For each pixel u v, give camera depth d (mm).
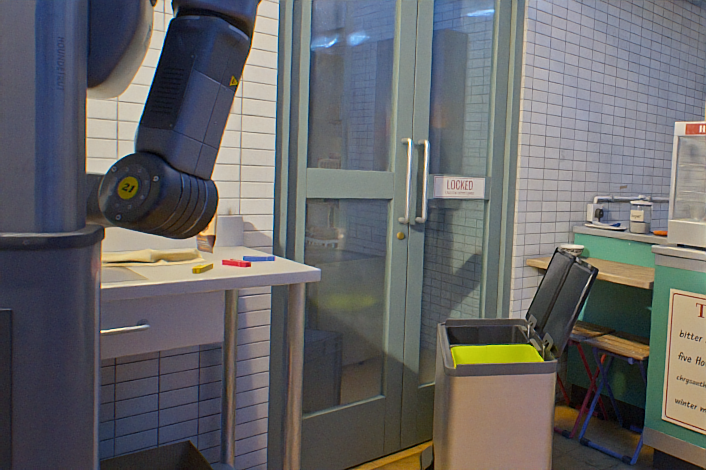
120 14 758
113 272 1301
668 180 3608
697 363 2196
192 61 827
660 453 2359
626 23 3174
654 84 3414
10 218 634
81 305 669
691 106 3735
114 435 1631
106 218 788
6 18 620
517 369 1917
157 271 1345
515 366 1914
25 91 631
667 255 2283
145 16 818
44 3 633
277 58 1867
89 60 747
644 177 3416
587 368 2665
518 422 1931
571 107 2905
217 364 1811
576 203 2991
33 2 628
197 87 827
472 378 1880
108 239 1560
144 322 1234
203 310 1323
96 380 716
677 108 3616
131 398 1653
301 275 1454
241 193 1821
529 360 2200
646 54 3332
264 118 1853
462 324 2437
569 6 2836
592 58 2991
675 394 2258
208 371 1794
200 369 1777
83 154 702
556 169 2861
